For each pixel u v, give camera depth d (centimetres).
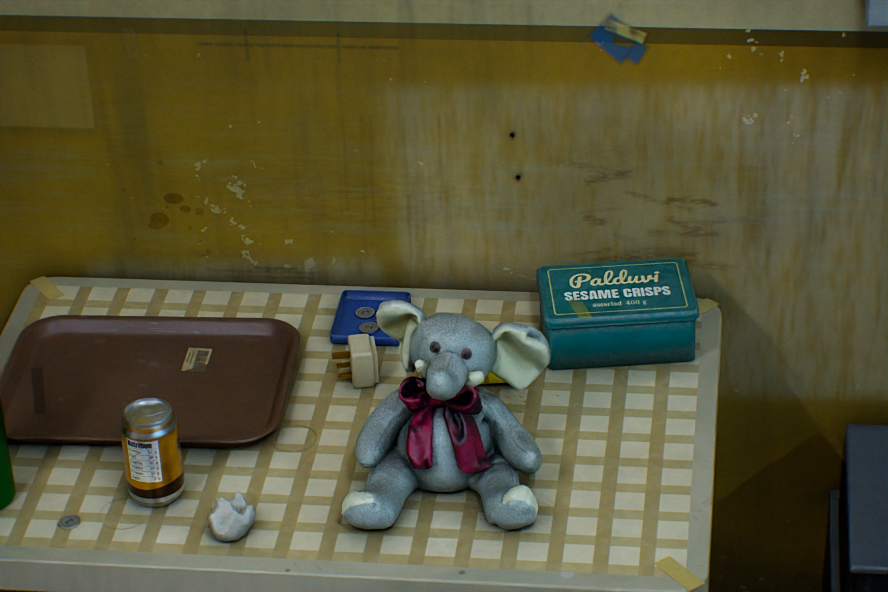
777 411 326.0
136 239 324.4
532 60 303.2
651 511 278.9
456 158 311.8
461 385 275.6
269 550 275.7
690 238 313.7
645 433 291.7
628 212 312.8
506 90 305.8
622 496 281.5
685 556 271.8
